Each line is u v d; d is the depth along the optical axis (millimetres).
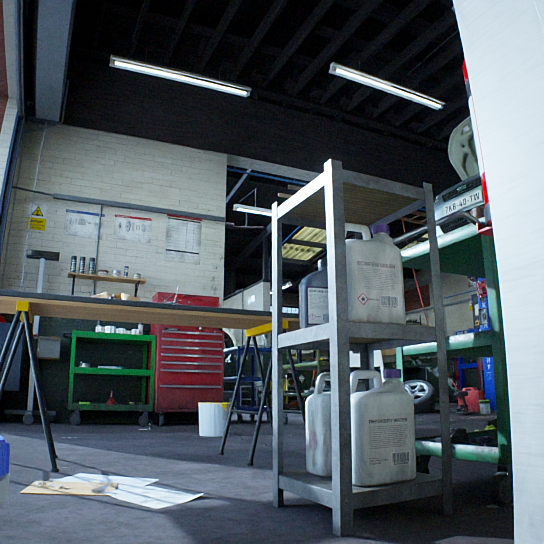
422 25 4625
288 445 2999
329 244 1247
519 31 559
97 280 4995
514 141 563
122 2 4551
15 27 3262
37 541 947
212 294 5527
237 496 1509
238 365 5214
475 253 1619
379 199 1475
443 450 1241
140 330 4966
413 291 12738
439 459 2216
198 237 5596
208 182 5807
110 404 4350
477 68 624
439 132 6592
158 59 4999
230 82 5350
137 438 3301
